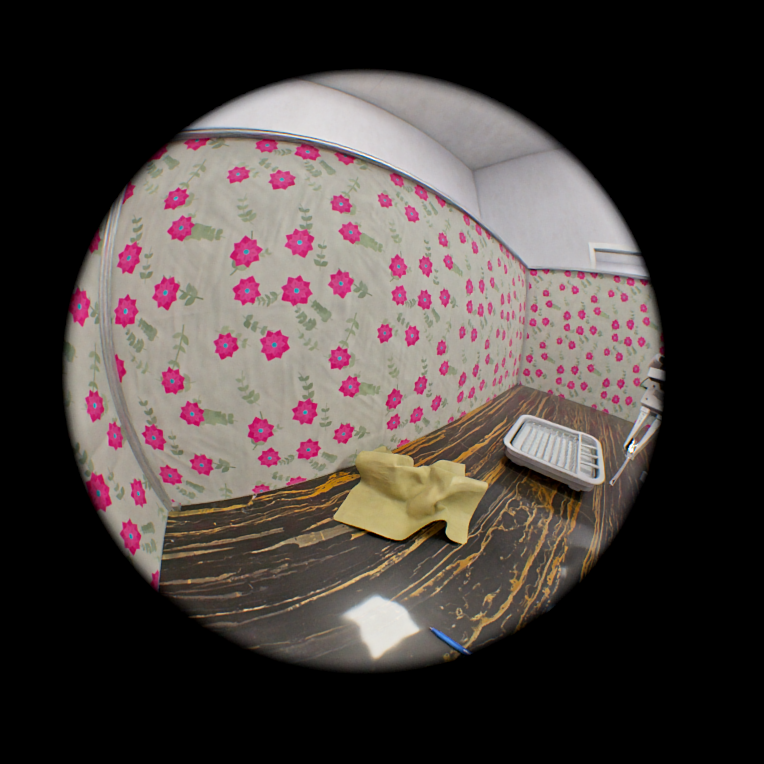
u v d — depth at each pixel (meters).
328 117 0.634
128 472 0.176
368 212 0.391
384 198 0.399
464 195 1.441
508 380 1.088
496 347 0.874
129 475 0.176
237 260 0.288
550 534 0.220
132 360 0.211
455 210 0.537
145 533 0.146
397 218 0.434
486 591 0.164
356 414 0.508
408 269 0.489
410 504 0.374
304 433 0.443
